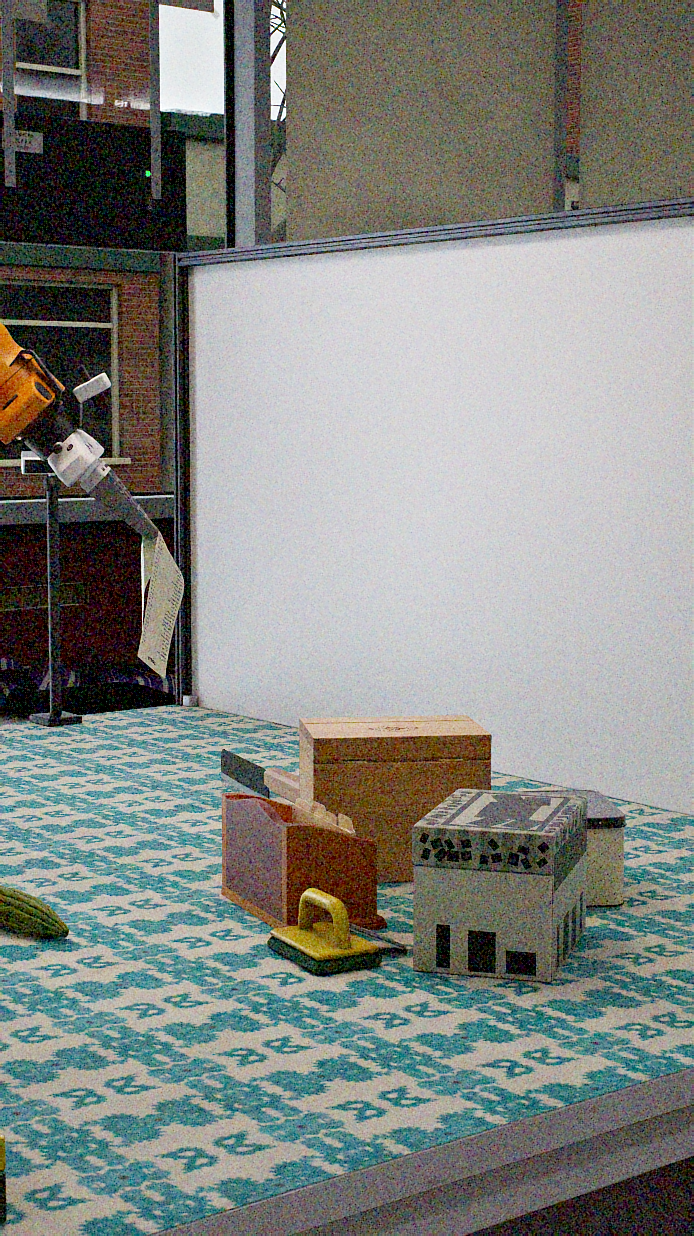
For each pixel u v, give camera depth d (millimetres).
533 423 2471
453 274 2573
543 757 2499
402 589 2702
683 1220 2910
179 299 3063
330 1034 1502
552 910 1627
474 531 2574
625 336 2335
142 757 2679
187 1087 1386
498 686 2558
